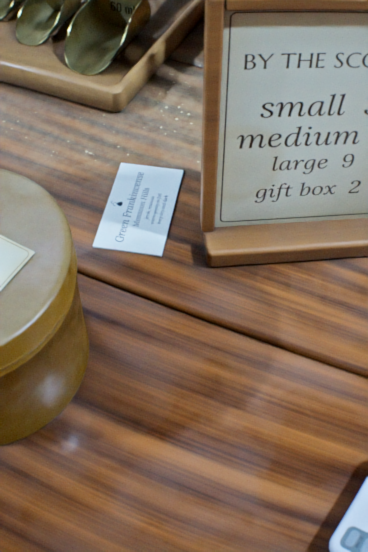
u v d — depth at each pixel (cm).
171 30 56.4
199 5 59.7
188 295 41.2
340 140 38.8
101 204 46.1
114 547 30.8
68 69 55.2
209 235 42.5
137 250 43.3
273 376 37.6
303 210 42.6
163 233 44.3
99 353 38.4
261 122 37.4
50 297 30.6
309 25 33.3
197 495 32.8
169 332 39.5
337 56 34.7
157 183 47.3
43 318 30.3
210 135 37.2
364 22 33.3
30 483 33.0
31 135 50.8
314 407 36.2
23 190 35.2
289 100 36.5
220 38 32.9
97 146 50.0
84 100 52.5
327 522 31.7
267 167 39.8
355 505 30.9
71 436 34.9
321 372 37.7
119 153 49.5
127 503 32.5
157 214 45.4
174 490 33.0
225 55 34.2
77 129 51.2
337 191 41.7
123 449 34.5
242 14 32.5
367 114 37.6
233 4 31.6
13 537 30.9
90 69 55.0
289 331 39.6
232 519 32.0
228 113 36.8
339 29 33.5
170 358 38.3
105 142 50.3
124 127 51.4
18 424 33.6
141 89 54.5
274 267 42.7
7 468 33.5
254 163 39.5
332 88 36.2
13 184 35.4
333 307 40.7
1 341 29.0
